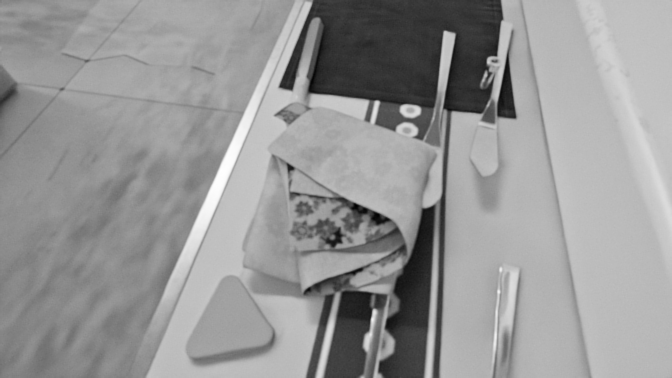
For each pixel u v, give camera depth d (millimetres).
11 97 1326
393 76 286
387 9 339
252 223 213
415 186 185
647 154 152
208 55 1472
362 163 205
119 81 1381
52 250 999
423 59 298
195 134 1237
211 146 1209
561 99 227
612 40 194
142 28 1569
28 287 943
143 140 1220
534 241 211
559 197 212
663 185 143
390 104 271
